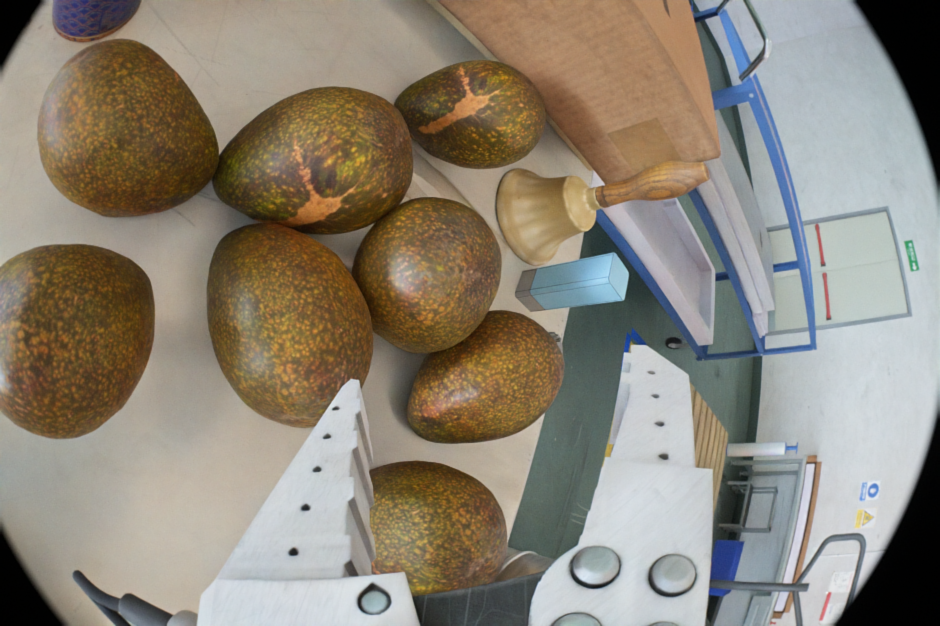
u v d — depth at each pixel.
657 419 0.082
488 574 0.185
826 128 4.390
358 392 0.105
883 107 3.558
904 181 3.137
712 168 1.220
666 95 0.288
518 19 0.276
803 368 3.684
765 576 2.885
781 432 3.579
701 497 0.051
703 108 0.299
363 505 0.086
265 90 0.234
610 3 0.239
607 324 1.873
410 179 0.213
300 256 0.176
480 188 0.346
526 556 0.225
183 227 0.199
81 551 0.134
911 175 3.044
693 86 0.291
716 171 1.223
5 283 0.089
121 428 0.165
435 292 0.194
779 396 3.782
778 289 4.336
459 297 0.199
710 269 2.214
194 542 0.178
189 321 0.197
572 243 0.424
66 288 0.104
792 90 5.076
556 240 0.357
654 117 0.311
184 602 0.164
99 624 0.125
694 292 2.148
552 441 1.539
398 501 0.191
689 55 0.315
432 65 0.328
